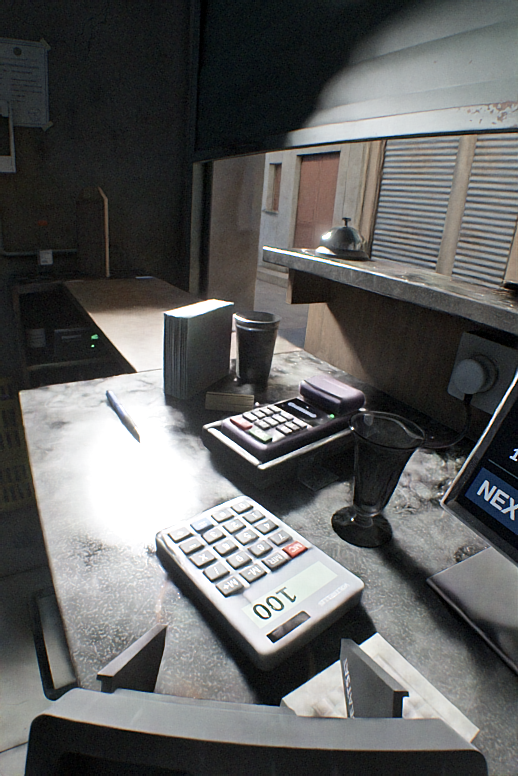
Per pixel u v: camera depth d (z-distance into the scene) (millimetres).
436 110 612
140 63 1437
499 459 308
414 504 407
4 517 1602
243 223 1637
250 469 413
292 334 4331
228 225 1609
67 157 1464
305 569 301
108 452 459
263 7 973
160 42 1435
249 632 248
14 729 896
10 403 1469
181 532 332
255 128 1098
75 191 1533
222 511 360
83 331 1533
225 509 363
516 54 498
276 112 1003
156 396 600
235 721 86
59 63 1308
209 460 460
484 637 261
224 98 1201
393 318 627
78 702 86
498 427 316
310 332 812
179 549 317
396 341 630
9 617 1192
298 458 428
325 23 793
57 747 75
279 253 660
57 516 358
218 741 75
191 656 249
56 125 1396
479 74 555
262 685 234
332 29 786
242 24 1068
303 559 311
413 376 613
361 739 79
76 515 362
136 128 1541
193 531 338
